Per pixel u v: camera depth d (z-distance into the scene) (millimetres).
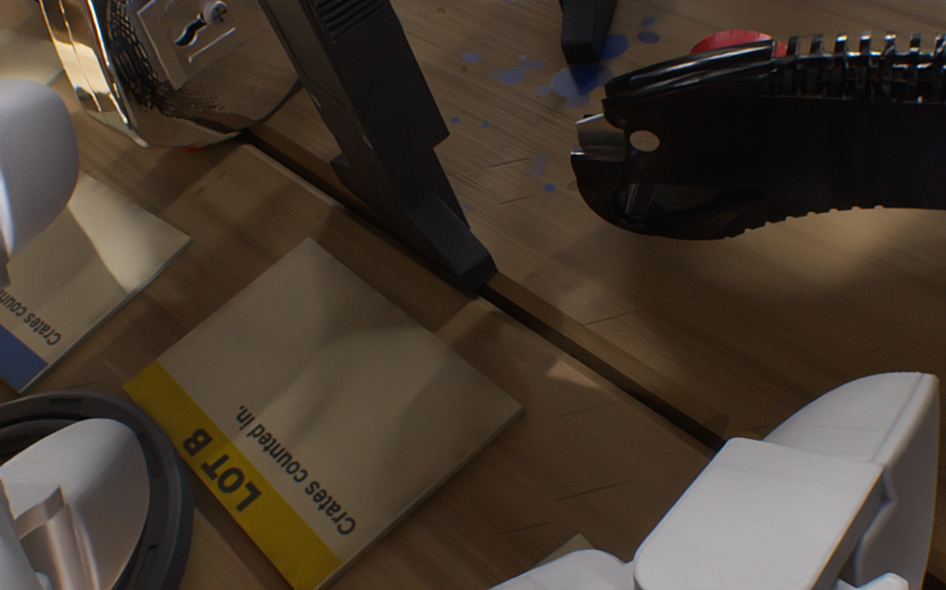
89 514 187
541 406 247
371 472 246
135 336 299
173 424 272
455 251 269
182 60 309
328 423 258
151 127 314
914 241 244
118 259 316
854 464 111
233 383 275
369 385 261
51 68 390
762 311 244
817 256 249
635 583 99
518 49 324
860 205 241
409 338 267
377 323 272
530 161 294
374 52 245
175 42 310
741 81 227
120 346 298
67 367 299
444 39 337
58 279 319
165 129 317
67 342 302
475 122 310
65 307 311
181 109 318
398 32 246
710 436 236
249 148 335
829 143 231
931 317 231
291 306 285
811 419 124
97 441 200
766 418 228
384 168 261
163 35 303
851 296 240
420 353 263
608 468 232
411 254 289
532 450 240
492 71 321
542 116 303
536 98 309
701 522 105
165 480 254
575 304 261
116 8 295
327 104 266
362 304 278
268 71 332
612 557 108
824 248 250
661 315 252
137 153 348
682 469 227
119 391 288
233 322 287
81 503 186
